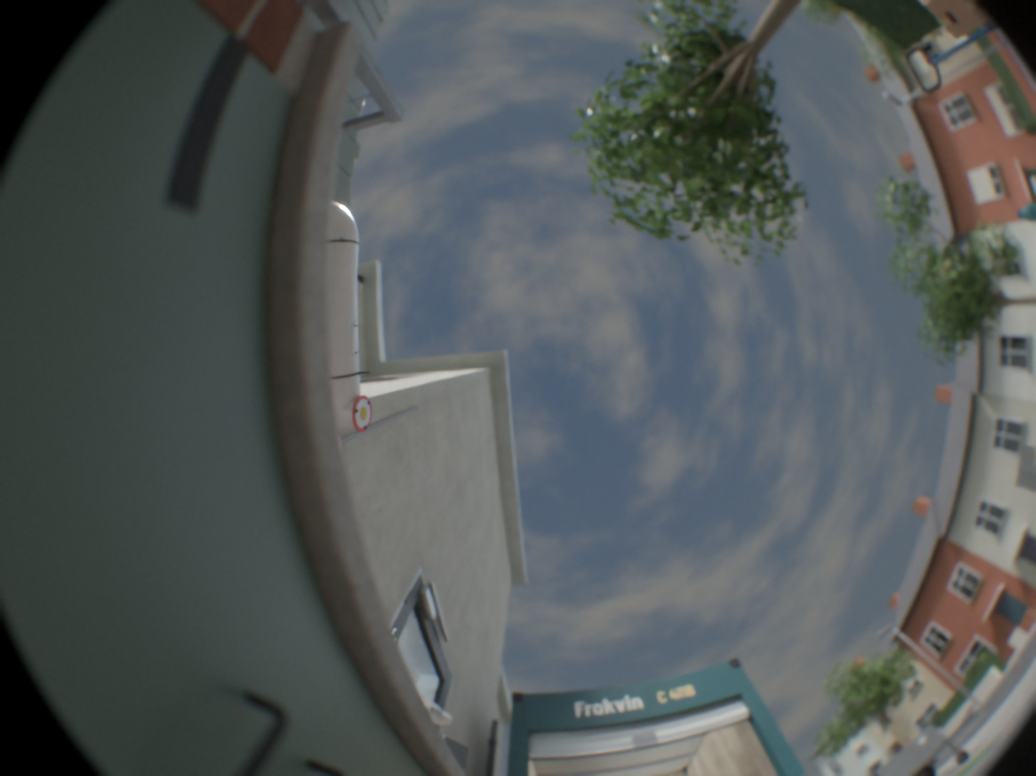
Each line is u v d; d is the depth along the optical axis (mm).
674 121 3363
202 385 144
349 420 602
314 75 187
